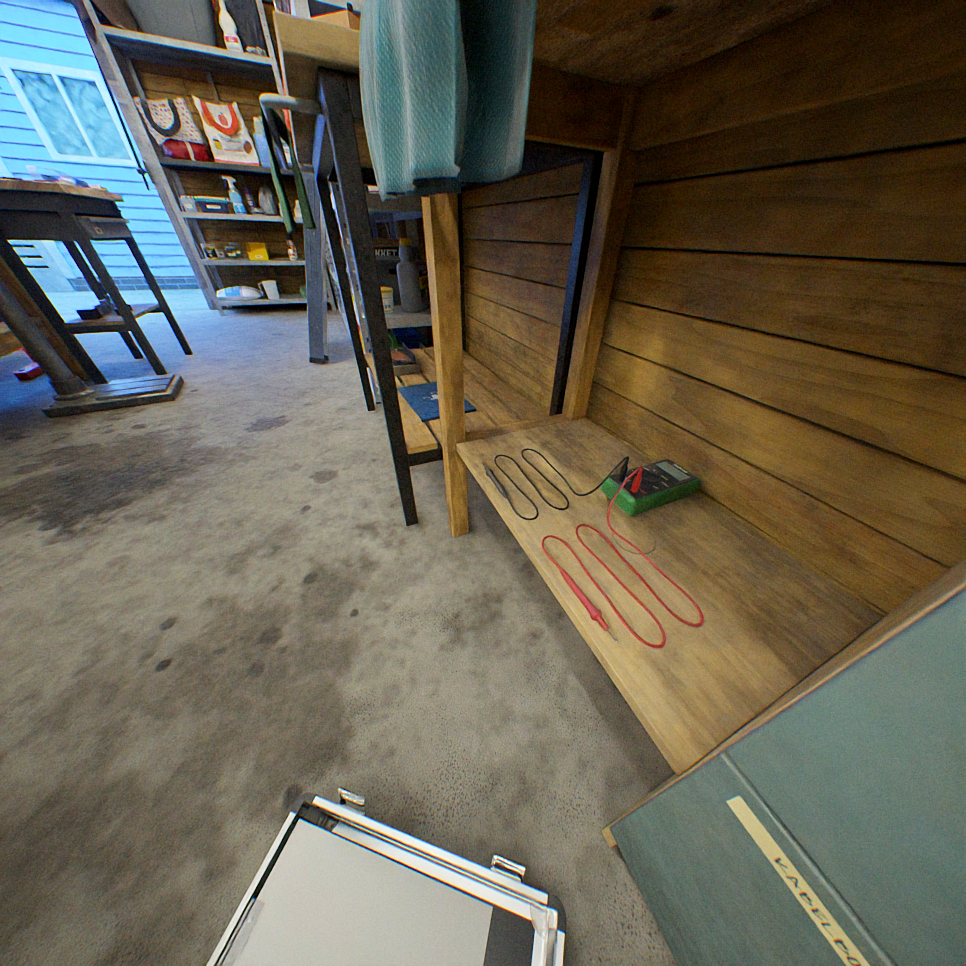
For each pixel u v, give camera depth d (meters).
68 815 0.460
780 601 0.427
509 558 0.851
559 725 0.561
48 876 0.417
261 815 0.466
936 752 0.117
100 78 3.263
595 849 0.448
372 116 0.343
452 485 0.794
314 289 1.828
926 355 0.354
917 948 0.135
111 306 1.743
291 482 1.082
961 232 0.318
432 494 1.052
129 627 0.678
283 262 3.067
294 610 0.718
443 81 0.199
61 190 1.292
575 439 0.759
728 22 0.352
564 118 0.496
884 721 0.128
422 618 0.711
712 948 0.260
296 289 3.569
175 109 2.363
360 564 0.822
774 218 0.442
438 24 0.182
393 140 0.281
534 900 0.382
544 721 0.565
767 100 0.378
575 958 0.380
